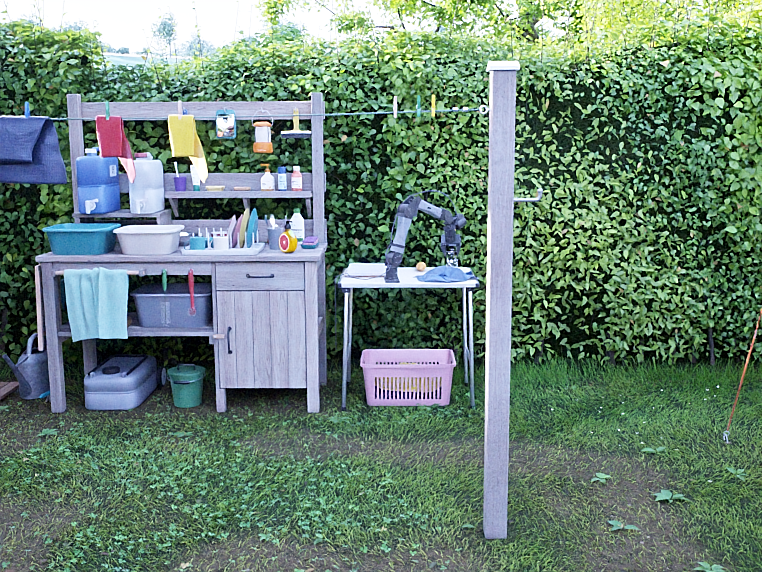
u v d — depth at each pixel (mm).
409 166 5334
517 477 3809
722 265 5576
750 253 5493
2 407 4777
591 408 4759
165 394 5055
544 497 3598
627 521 3372
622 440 4261
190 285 4570
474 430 4415
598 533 3272
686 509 3477
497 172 3005
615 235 5424
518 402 4846
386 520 3340
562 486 3709
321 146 4987
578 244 5213
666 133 5353
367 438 4307
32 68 5385
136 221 5135
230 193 4942
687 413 4666
